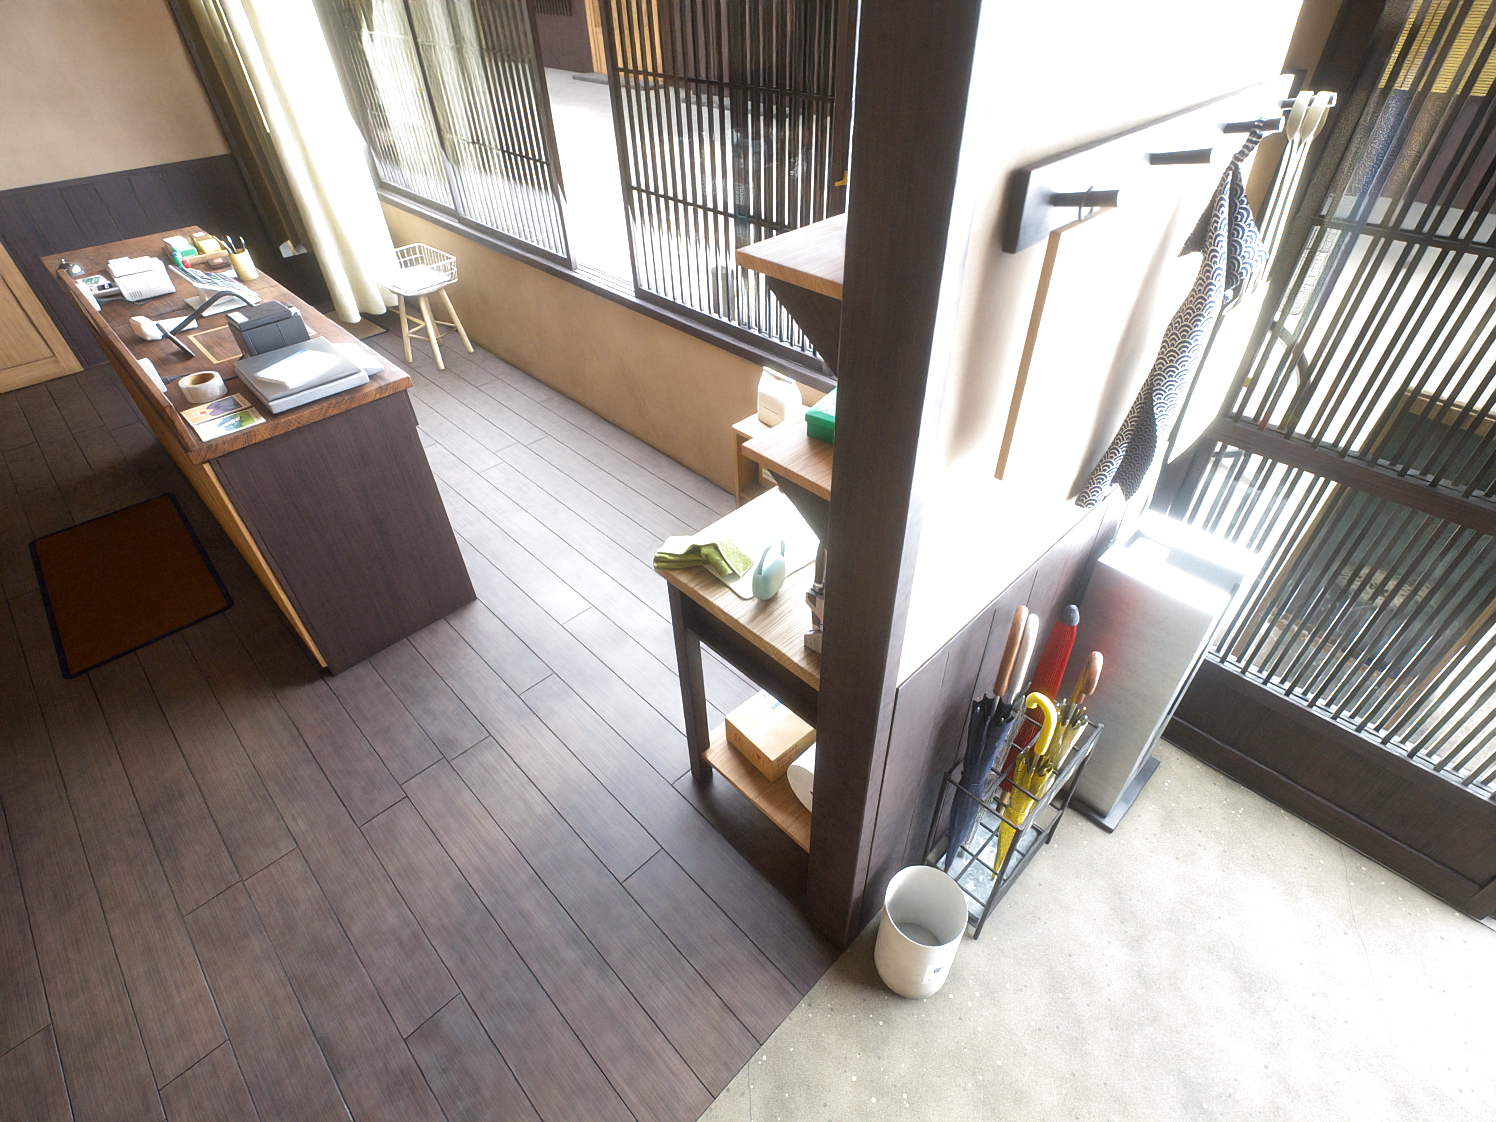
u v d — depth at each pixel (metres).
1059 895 1.839
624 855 1.940
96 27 3.679
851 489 0.958
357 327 4.607
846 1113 1.509
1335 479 1.554
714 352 2.810
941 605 1.153
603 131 9.143
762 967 1.724
